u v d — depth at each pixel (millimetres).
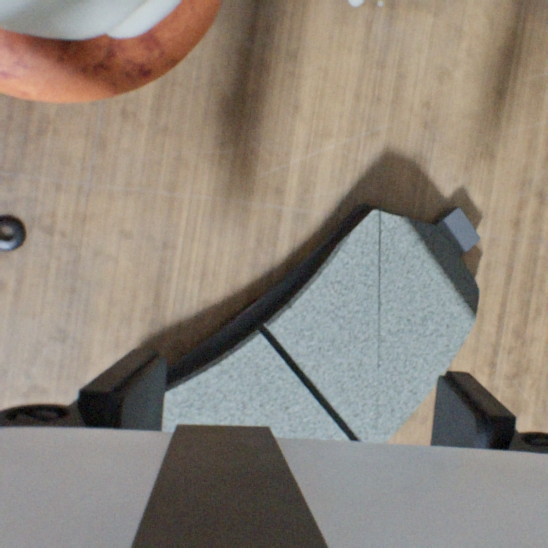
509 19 230
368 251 201
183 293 198
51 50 135
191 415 186
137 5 131
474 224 232
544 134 239
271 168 205
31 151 180
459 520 57
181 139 194
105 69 140
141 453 70
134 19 136
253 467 62
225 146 199
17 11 122
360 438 205
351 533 52
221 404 189
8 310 182
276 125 204
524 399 246
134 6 131
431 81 221
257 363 192
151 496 50
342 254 198
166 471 59
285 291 203
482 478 71
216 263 201
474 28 225
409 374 210
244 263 204
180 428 81
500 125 232
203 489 53
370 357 204
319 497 59
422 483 67
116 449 71
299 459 72
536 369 247
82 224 187
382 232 202
